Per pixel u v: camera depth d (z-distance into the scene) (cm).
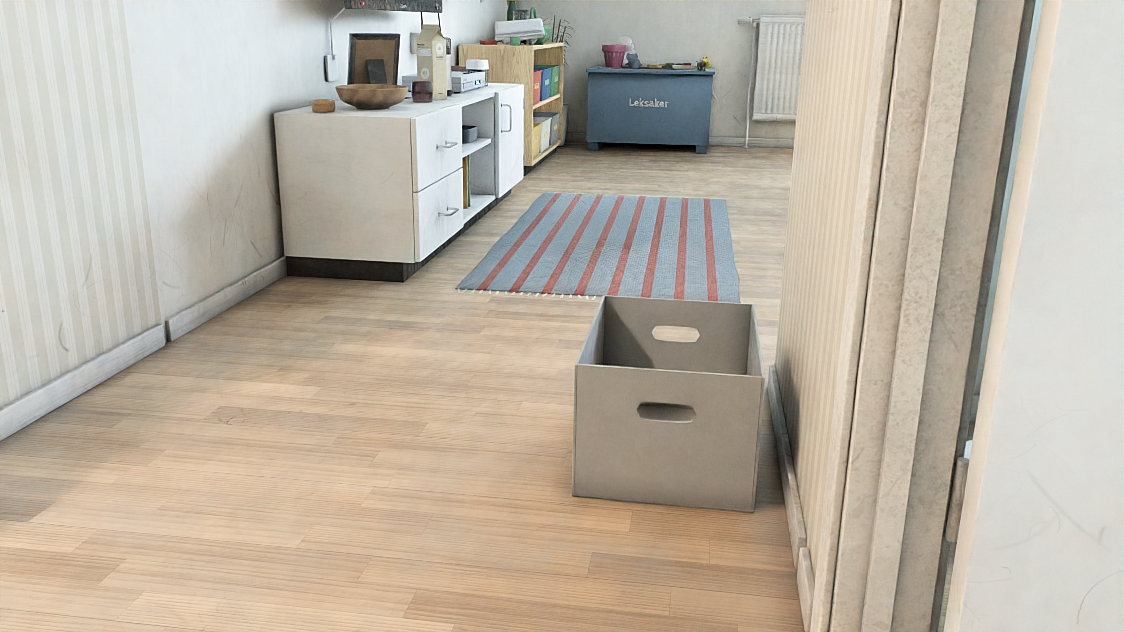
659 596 121.1
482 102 346.9
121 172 193.2
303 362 201.5
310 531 135.3
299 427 169.5
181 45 212.2
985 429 88.8
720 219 353.2
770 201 393.0
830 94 129.1
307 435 166.3
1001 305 86.1
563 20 564.9
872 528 97.7
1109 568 90.2
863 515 97.5
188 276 220.5
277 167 262.8
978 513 90.3
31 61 166.2
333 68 294.8
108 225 190.0
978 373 174.7
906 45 83.9
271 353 206.7
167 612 116.7
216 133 229.3
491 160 352.6
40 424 169.5
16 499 143.4
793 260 165.5
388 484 149.2
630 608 118.5
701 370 176.2
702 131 528.6
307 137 255.6
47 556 128.5
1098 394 85.6
